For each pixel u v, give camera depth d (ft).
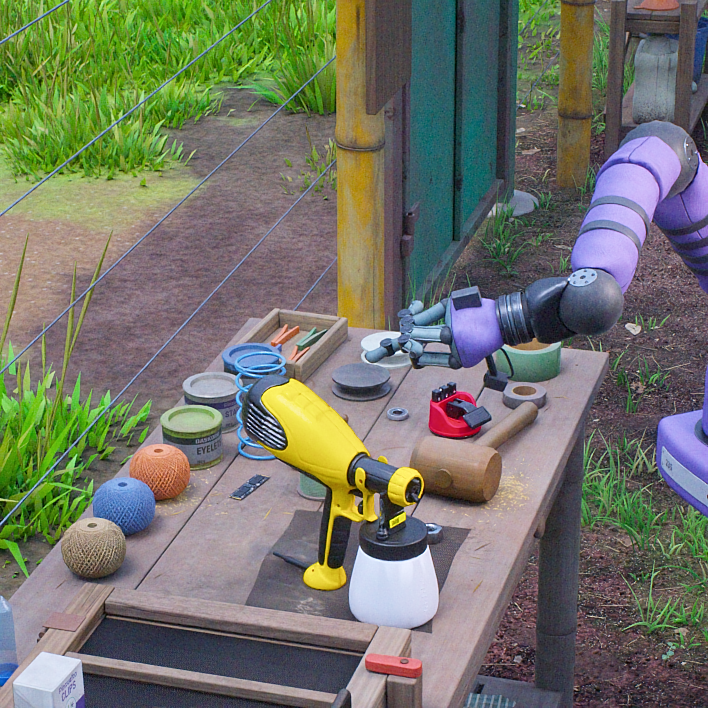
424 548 8.546
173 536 9.425
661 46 21.465
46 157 22.773
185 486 9.719
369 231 13.639
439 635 8.567
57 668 7.730
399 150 16.456
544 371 10.717
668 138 8.562
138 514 9.342
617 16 21.216
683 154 8.562
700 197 8.734
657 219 8.869
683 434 9.791
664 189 8.398
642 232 8.138
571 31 20.516
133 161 22.508
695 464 9.573
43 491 15.337
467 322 7.927
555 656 11.545
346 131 13.377
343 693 7.602
